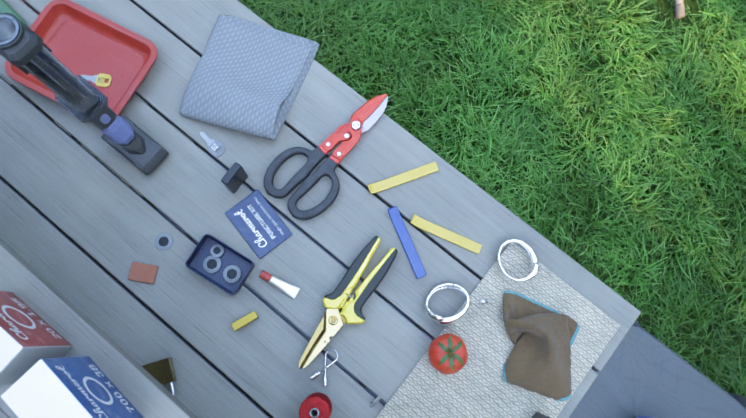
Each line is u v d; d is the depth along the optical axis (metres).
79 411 0.455
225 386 0.829
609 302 0.871
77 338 0.550
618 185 1.783
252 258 0.872
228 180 0.842
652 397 1.355
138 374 0.544
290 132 0.921
